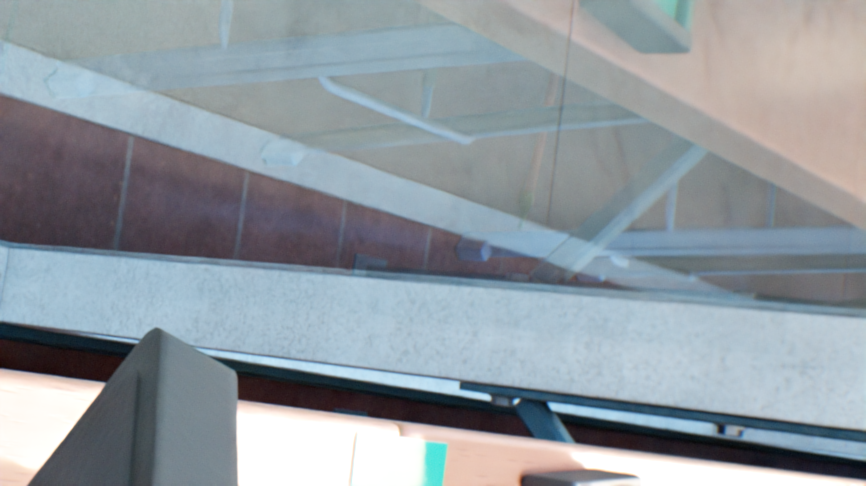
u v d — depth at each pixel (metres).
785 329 1.034
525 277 2.389
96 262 1.446
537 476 0.507
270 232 1.920
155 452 0.062
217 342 1.341
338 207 2.022
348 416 0.442
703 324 1.071
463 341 1.189
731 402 1.050
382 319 1.238
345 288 1.266
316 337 1.276
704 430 2.771
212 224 1.839
